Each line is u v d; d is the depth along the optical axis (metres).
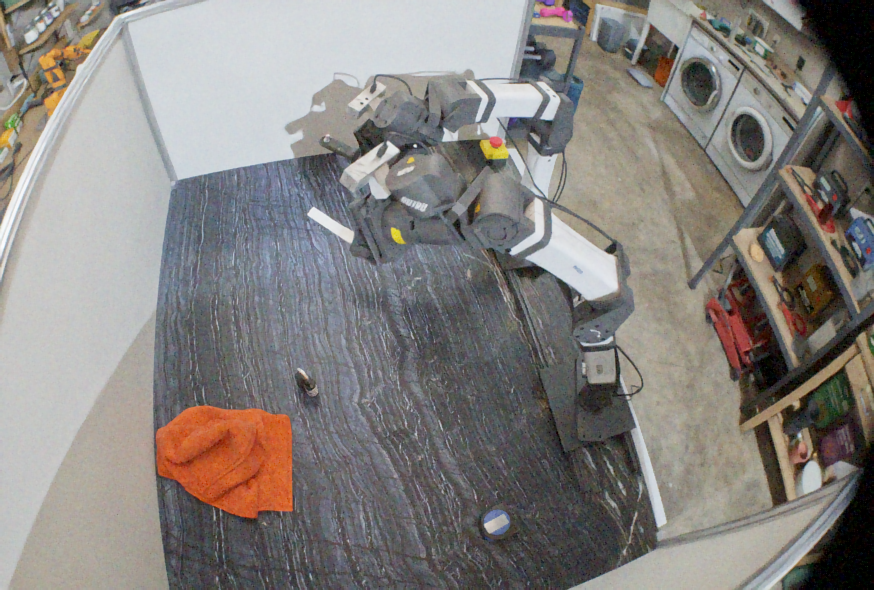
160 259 1.151
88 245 0.729
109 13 2.242
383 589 0.767
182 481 0.845
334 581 0.772
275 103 1.181
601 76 3.180
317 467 0.898
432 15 1.030
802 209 1.220
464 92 0.717
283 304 1.096
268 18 0.951
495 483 0.887
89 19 1.827
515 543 0.817
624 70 3.306
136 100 0.992
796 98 1.863
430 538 0.826
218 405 0.957
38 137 1.251
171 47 0.939
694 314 2.006
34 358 0.505
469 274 1.156
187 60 0.988
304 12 0.961
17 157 1.198
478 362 1.032
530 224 0.520
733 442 1.637
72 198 0.668
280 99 1.173
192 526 0.810
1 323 0.432
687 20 2.443
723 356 1.879
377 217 0.614
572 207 2.337
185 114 1.129
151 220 1.103
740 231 1.719
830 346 1.125
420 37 1.085
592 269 0.567
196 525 0.812
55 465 0.495
